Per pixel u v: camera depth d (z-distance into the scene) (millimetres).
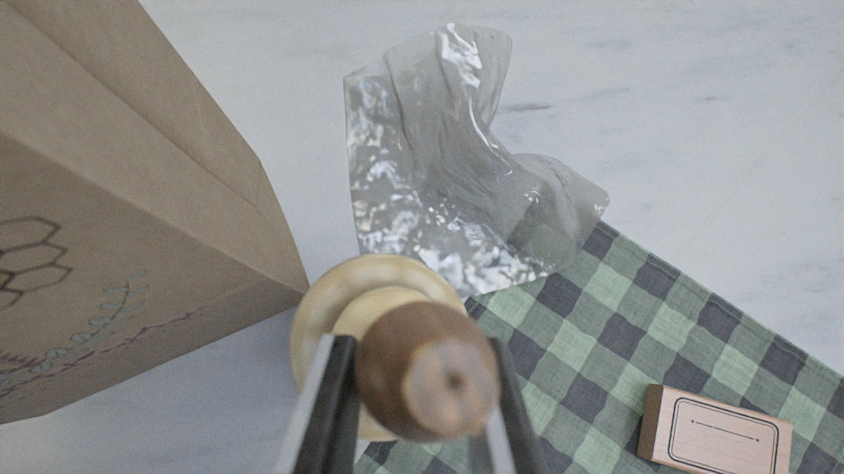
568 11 369
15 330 140
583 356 311
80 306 147
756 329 316
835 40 366
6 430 298
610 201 335
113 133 121
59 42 129
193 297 191
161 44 202
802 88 356
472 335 73
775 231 332
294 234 327
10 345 149
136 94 166
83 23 142
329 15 365
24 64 94
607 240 328
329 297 203
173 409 301
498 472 75
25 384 203
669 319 316
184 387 304
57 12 130
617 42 363
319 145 342
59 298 135
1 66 84
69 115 100
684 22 368
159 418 300
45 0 126
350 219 330
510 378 98
